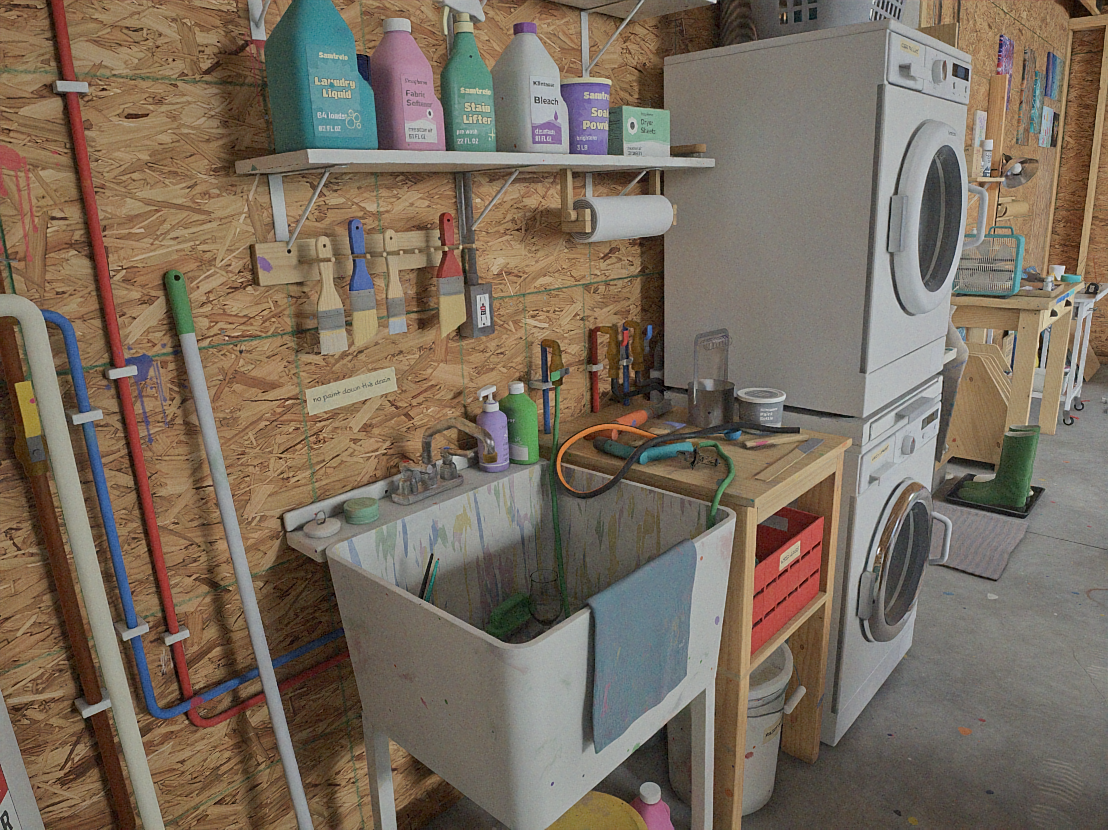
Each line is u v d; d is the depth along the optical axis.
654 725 1.272
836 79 1.548
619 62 1.819
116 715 0.827
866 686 2.043
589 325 1.894
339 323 1.286
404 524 1.388
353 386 1.413
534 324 1.747
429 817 1.750
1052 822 1.657
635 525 1.516
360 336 1.325
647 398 2.134
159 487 1.177
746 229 1.769
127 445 1.131
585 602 1.051
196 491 1.222
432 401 1.561
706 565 1.282
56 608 1.090
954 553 2.940
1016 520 3.216
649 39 1.889
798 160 1.644
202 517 1.237
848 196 1.588
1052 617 2.473
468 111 1.273
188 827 1.299
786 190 1.679
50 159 0.995
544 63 1.338
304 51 1.011
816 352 1.719
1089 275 5.989
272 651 1.373
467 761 1.119
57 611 1.091
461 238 1.544
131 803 1.216
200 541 1.240
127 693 0.830
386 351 1.456
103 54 1.020
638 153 1.611
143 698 1.207
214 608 1.276
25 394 0.959
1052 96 5.403
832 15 1.606
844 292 1.642
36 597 1.067
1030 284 3.806
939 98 1.735
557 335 1.812
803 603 1.689
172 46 1.084
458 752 1.131
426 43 1.408
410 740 1.236
